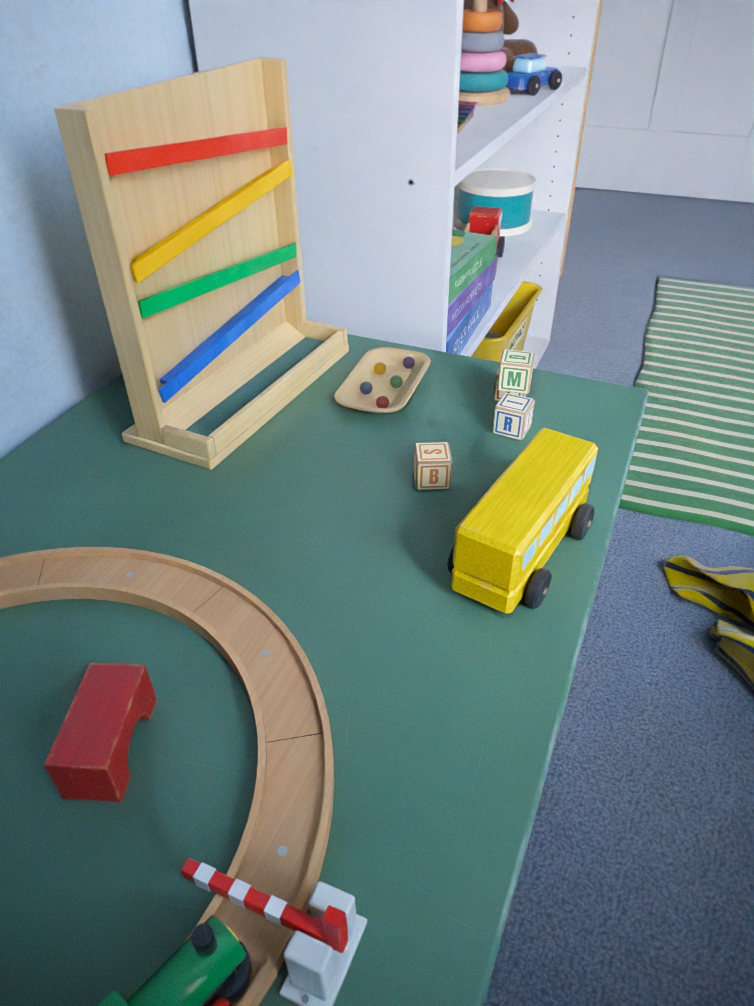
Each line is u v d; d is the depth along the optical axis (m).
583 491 0.648
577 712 1.027
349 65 0.831
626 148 2.844
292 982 0.376
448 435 0.791
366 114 0.856
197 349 0.800
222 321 0.832
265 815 0.450
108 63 0.798
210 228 0.728
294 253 0.875
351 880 0.426
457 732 0.503
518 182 1.556
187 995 0.336
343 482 0.728
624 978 0.767
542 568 0.583
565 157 1.621
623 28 2.625
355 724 0.509
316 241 0.982
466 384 0.877
